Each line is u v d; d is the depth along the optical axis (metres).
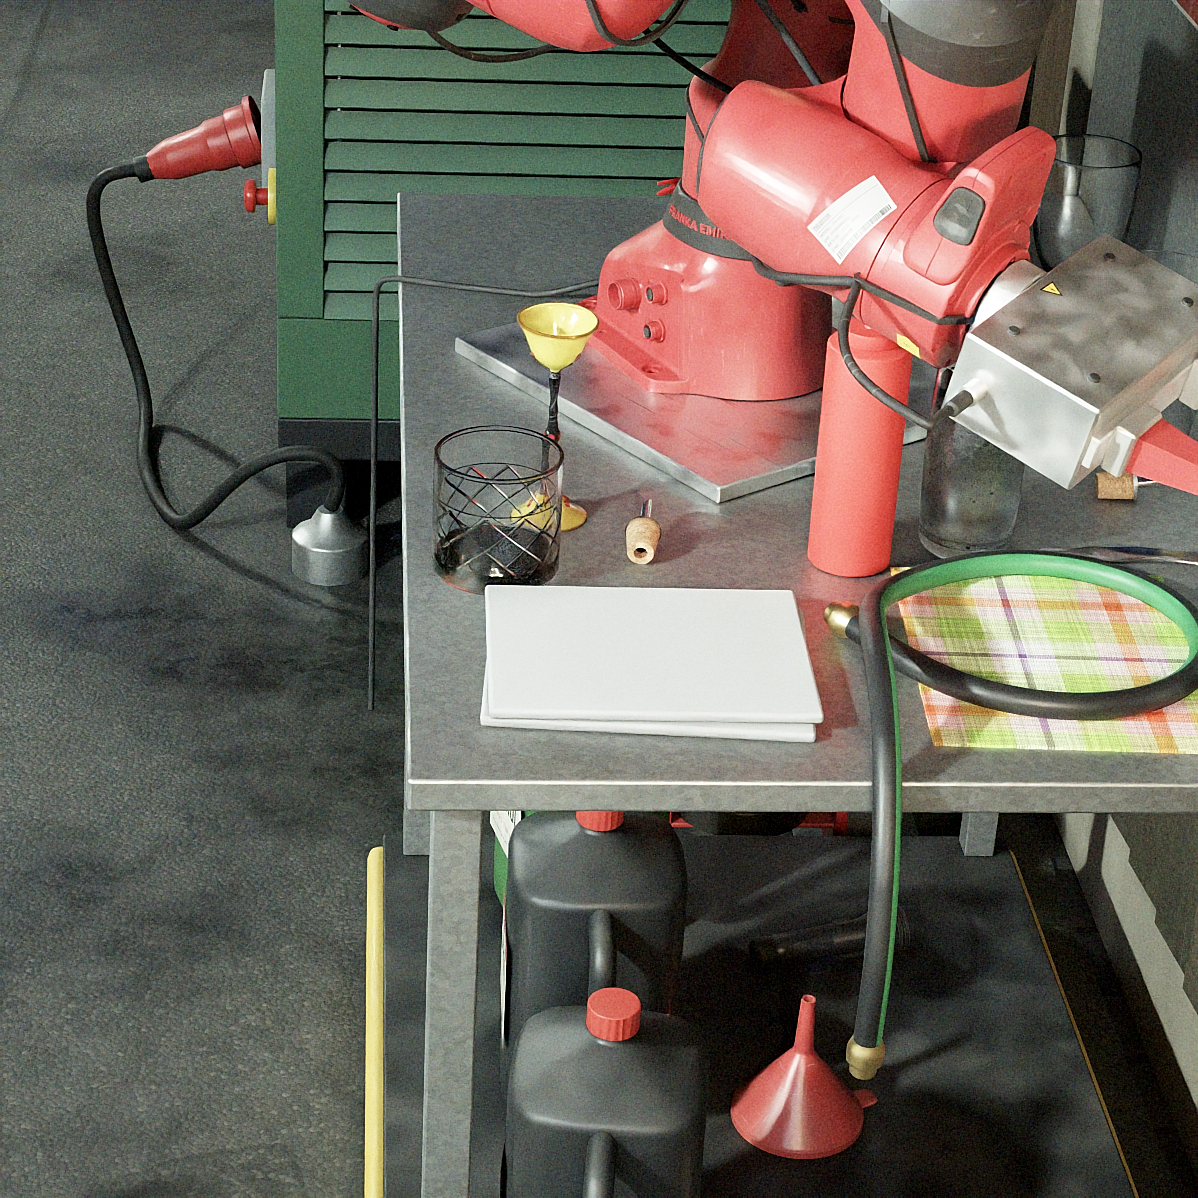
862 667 1.731
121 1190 2.498
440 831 1.624
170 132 5.039
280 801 3.080
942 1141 2.380
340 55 3.376
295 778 3.124
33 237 4.548
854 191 1.433
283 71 3.373
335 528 3.523
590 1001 2.032
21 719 3.207
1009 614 1.798
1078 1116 2.419
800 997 2.552
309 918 2.885
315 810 3.067
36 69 5.321
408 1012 2.503
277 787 3.105
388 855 2.726
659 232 2.077
